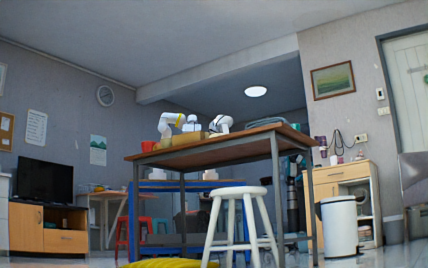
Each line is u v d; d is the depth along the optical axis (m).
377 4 3.506
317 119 3.770
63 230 3.535
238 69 4.508
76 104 4.513
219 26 3.959
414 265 1.313
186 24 3.890
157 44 4.268
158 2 3.472
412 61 3.358
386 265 1.538
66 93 4.409
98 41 4.094
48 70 4.227
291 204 4.783
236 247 1.756
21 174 3.513
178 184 2.762
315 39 3.951
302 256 3.063
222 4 3.562
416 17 3.296
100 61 4.572
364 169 3.030
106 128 4.859
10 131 3.655
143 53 4.456
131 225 2.596
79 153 4.418
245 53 4.457
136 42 4.190
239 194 1.885
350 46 3.697
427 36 3.281
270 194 6.641
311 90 3.870
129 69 4.852
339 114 3.641
